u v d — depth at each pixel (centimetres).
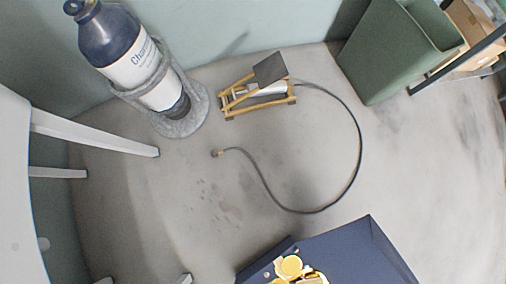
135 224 62.1
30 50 27.8
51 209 49.2
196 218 63.3
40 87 42.5
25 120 14.9
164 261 59.6
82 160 66.6
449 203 63.6
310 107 71.8
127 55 30.2
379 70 54.9
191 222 63.0
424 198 64.5
